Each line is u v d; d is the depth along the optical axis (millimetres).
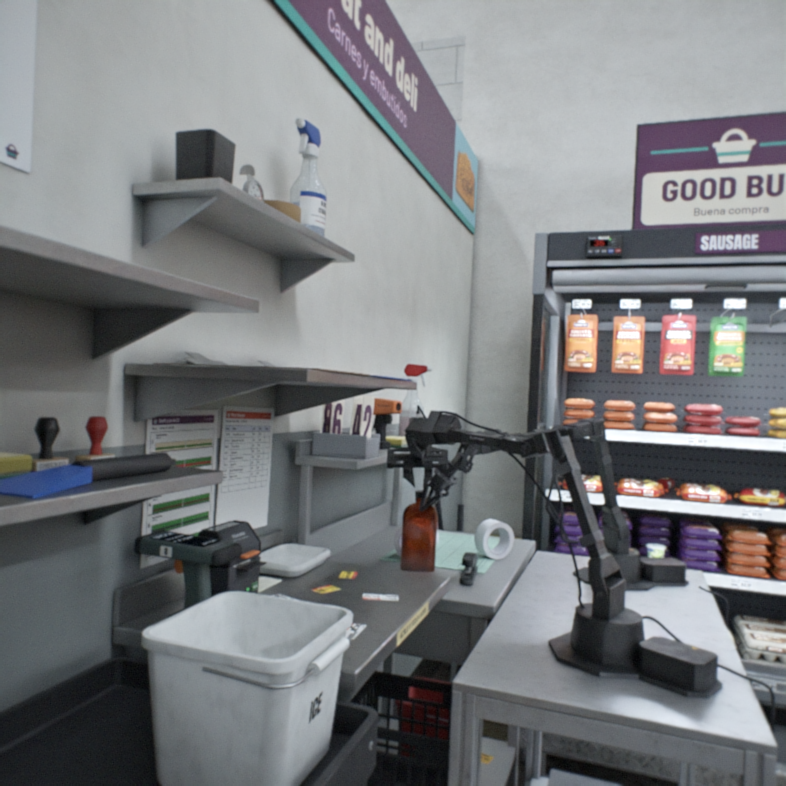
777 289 2222
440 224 2946
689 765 1935
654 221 2463
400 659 2666
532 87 3509
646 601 1635
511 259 3532
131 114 1106
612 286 2391
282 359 1631
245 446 1482
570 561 2008
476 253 3594
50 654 996
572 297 3108
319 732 857
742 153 2372
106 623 1103
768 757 965
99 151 1043
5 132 884
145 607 1172
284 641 950
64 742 897
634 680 1162
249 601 974
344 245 1957
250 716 755
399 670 2659
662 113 3301
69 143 987
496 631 1373
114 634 1111
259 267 1510
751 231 2222
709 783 2140
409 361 2605
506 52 3556
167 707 792
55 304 975
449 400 3242
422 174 2621
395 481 2363
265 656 957
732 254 2243
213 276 1343
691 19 3264
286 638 950
